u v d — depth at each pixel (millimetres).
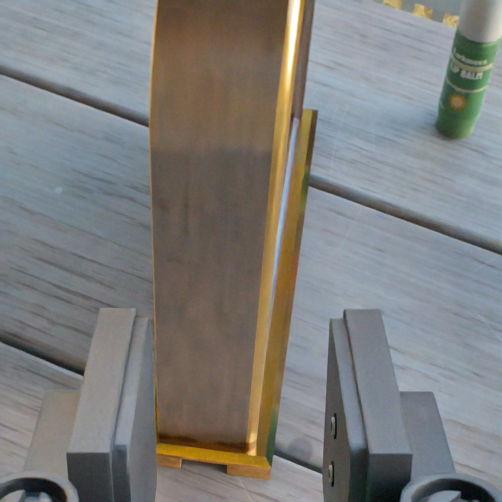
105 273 380
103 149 412
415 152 420
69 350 362
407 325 375
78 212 395
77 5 456
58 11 453
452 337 373
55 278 378
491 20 380
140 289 377
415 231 398
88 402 140
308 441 348
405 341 371
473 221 402
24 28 446
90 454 131
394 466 132
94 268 381
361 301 380
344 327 160
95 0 458
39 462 143
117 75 434
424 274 388
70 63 436
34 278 378
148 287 378
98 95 428
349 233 396
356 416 140
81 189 401
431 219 402
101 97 427
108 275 380
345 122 427
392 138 423
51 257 383
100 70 435
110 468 132
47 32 446
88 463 131
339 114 429
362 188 408
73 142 413
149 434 163
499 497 128
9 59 436
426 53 451
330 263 388
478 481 131
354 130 425
